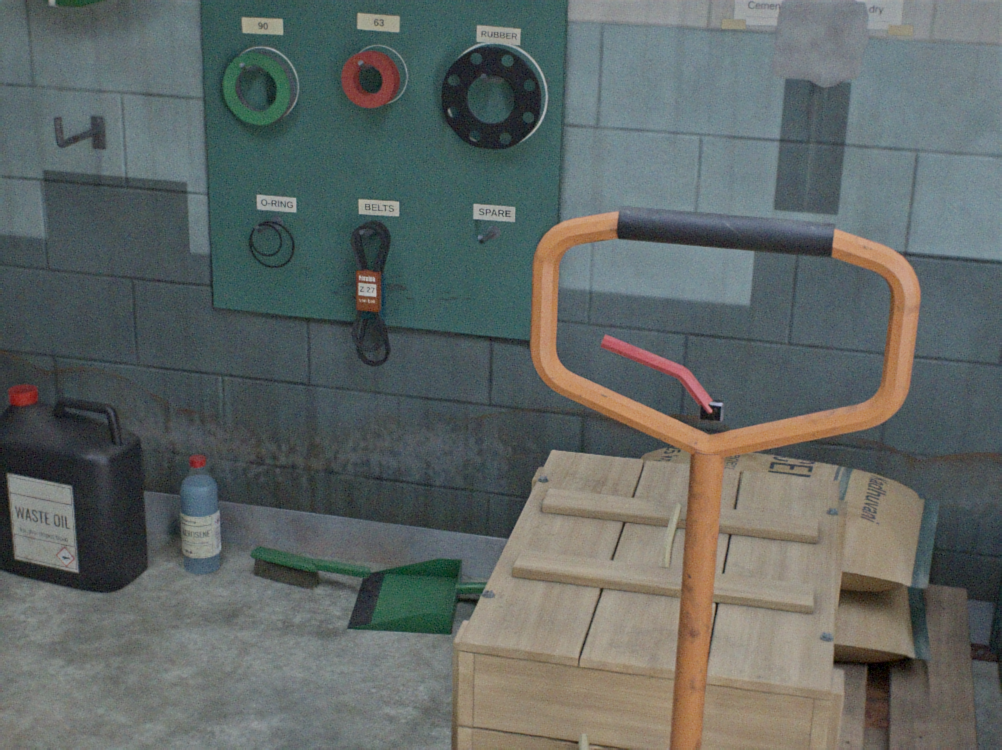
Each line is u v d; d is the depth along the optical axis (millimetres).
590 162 3038
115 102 3237
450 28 2997
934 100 2846
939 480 3084
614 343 1519
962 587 3148
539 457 3276
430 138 3081
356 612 3239
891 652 2748
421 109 3065
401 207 3144
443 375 3266
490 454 3301
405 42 3028
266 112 3100
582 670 2018
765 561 2278
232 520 3505
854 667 2808
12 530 3313
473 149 3067
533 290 1517
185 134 3223
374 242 3183
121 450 3231
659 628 2086
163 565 3417
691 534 1558
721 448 1522
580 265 3113
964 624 2966
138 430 3491
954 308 2964
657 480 2539
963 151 2864
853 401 3073
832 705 1992
